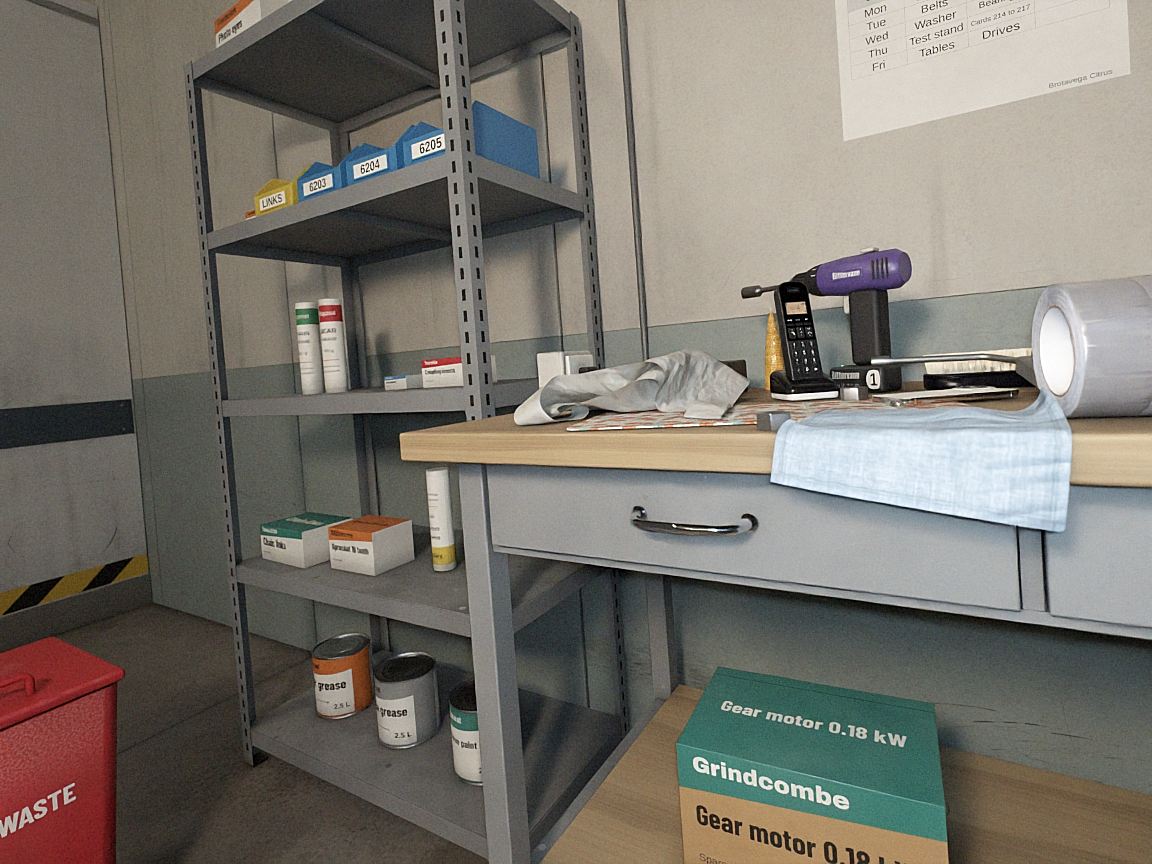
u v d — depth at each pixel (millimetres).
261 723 1558
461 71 1064
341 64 1537
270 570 1468
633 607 1467
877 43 1121
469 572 840
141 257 2664
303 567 1464
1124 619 474
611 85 1414
